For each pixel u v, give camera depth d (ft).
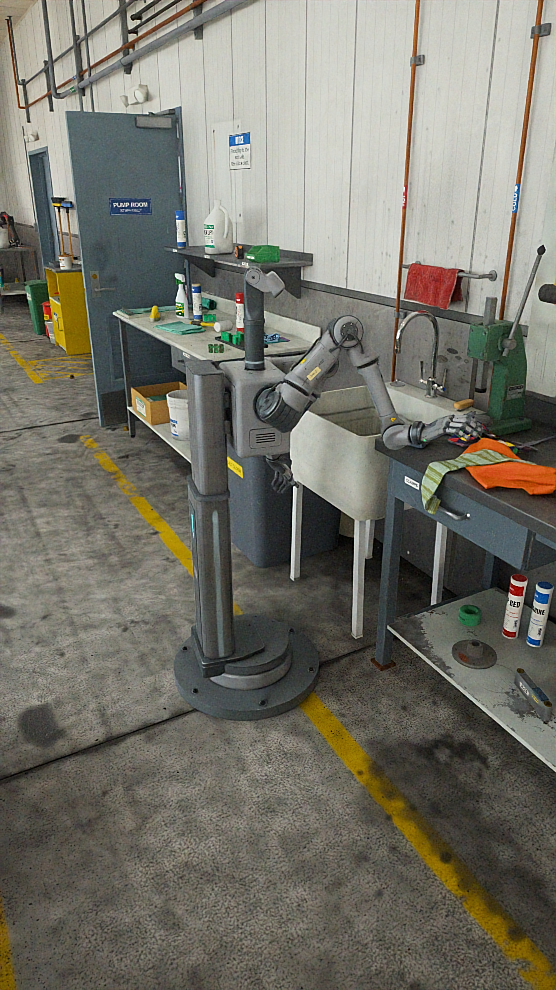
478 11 7.380
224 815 6.293
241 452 6.620
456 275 8.082
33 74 26.413
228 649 7.620
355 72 9.406
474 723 7.375
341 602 9.569
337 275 10.775
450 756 6.944
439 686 7.933
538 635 7.505
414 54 8.218
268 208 12.284
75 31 19.738
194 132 14.422
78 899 5.536
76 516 12.137
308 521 10.484
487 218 7.856
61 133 24.337
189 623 9.114
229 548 7.144
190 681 7.802
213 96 13.323
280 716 7.489
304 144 10.864
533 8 6.782
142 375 16.701
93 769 6.801
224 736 7.214
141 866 5.812
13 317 31.692
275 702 7.476
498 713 6.615
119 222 15.156
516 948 5.158
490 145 7.607
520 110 7.164
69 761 6.897
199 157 14.446
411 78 8.330
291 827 6.171
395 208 9.238
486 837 6.062
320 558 10.720
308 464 8.855
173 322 13.209
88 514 12.211
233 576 10.227
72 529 11.669
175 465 14.389
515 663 7.317
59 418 17.419
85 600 9.634
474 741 7.132
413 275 8.724
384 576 7.776
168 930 5.300
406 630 7.880
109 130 14.384
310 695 7.801
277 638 8.046
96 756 6.959
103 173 14.628
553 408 7.463
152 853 5.928
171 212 15.650
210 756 6.957
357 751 7.013
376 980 4.953
